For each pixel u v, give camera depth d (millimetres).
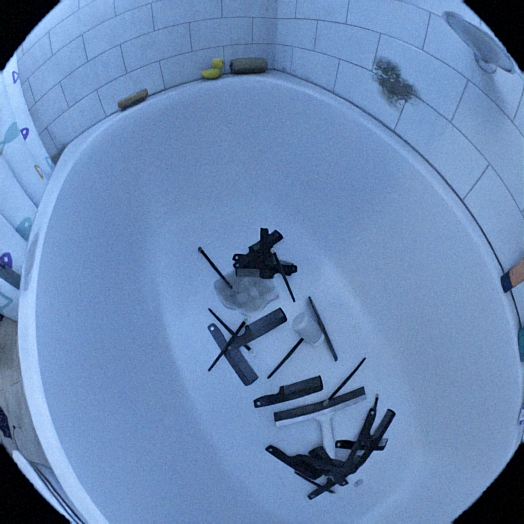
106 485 63
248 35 362
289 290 513
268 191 668
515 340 93
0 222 87
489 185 147
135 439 175
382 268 412
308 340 435
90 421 122
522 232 95
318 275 555
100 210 365
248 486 274
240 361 446
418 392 341
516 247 114
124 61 260
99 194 362
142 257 517
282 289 538
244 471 301
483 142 125
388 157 295
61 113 236
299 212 616
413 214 293
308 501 245
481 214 183
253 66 425
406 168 270
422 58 137
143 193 522
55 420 70
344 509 207
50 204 196
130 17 151
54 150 294
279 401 399
